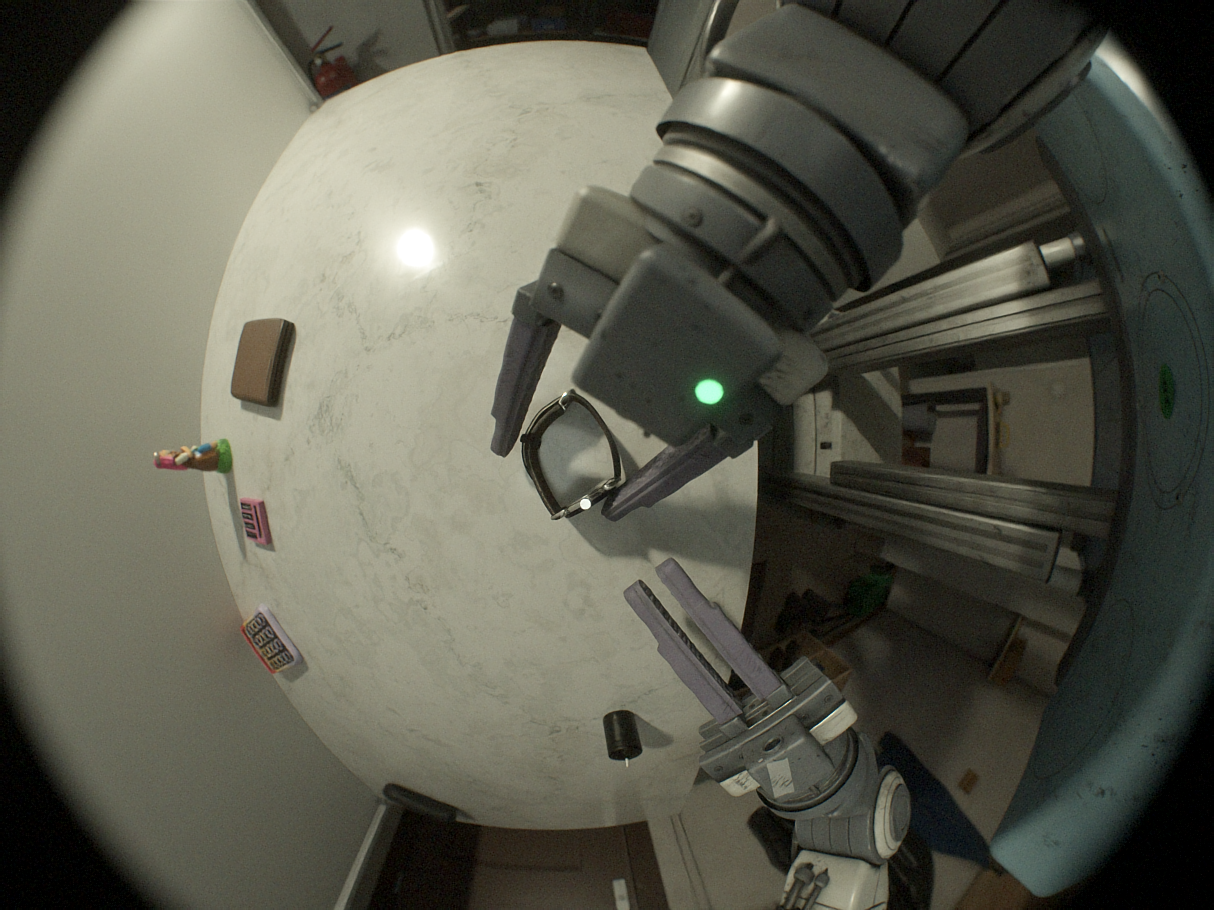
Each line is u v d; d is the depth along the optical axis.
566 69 0.156
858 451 0.452
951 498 0.156
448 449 0.174
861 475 0.310
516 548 0.183
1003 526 0.083
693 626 0.204
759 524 1.107
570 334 0.182
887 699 0.605
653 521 0.195
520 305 0.081
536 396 0.181
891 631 1.072
